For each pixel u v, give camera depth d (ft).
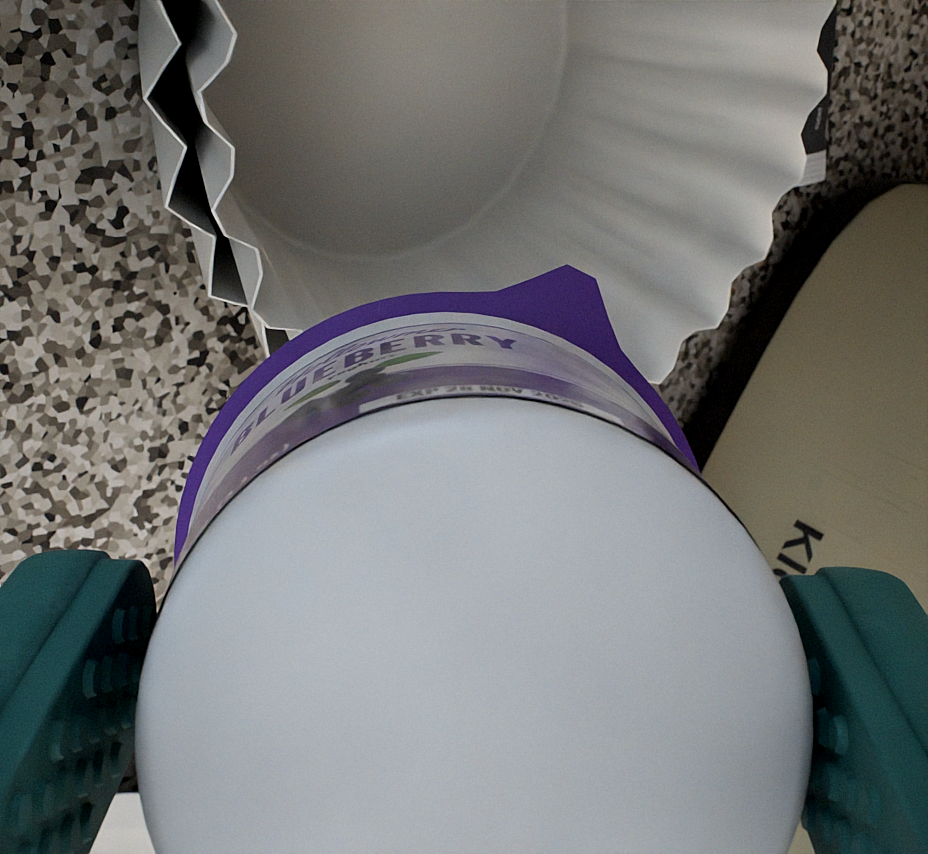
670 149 0.860
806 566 1.087
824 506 1.089
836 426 1.101
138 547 0.940
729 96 0.829
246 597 0.303
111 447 0.897
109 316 0.859
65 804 0.305
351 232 0.862
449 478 0.303
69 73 0.785
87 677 0.323
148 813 0.310
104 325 0.860
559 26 0.893
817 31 0.778
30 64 0.770
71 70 0.785
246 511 0.302
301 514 0.301
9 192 0.792
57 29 0.771
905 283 1.104
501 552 0.305
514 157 0.914
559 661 0.310
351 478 0.301
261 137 0.800
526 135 0.913
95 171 0.817
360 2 0.804
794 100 0.808
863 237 1.156
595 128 0.892
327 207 0.846
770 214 0.815
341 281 0.830
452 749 0.311
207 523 0.320
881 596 0.356
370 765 0.310
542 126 0.915
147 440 0.911
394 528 0.303
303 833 0.311
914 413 1.053
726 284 0.820
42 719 0.295
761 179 0.825
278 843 0.311
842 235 1.171
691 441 1.210
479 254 0.890
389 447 0.301
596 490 0.305
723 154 0.846
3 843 0.270
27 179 0.795
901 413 1.061
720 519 0.309
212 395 0.927
